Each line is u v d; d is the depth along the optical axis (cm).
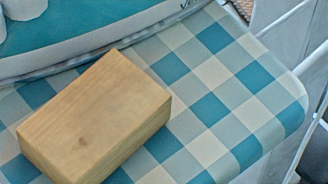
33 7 58.7
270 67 66.1
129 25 64.9
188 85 65.0
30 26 60.7
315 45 100.4
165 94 59.9
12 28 60.3
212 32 67.8
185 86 64.9
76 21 62.0
